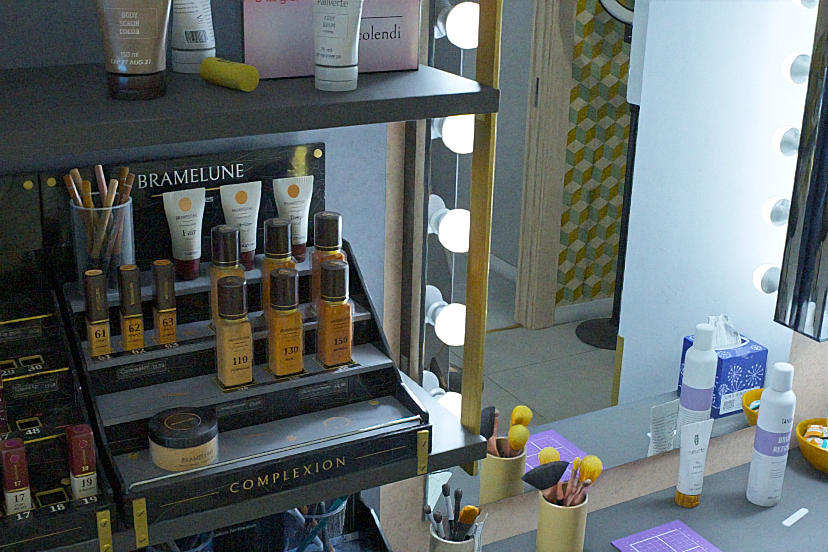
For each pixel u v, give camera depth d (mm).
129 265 1107
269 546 1352
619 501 1775
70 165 1158
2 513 975
